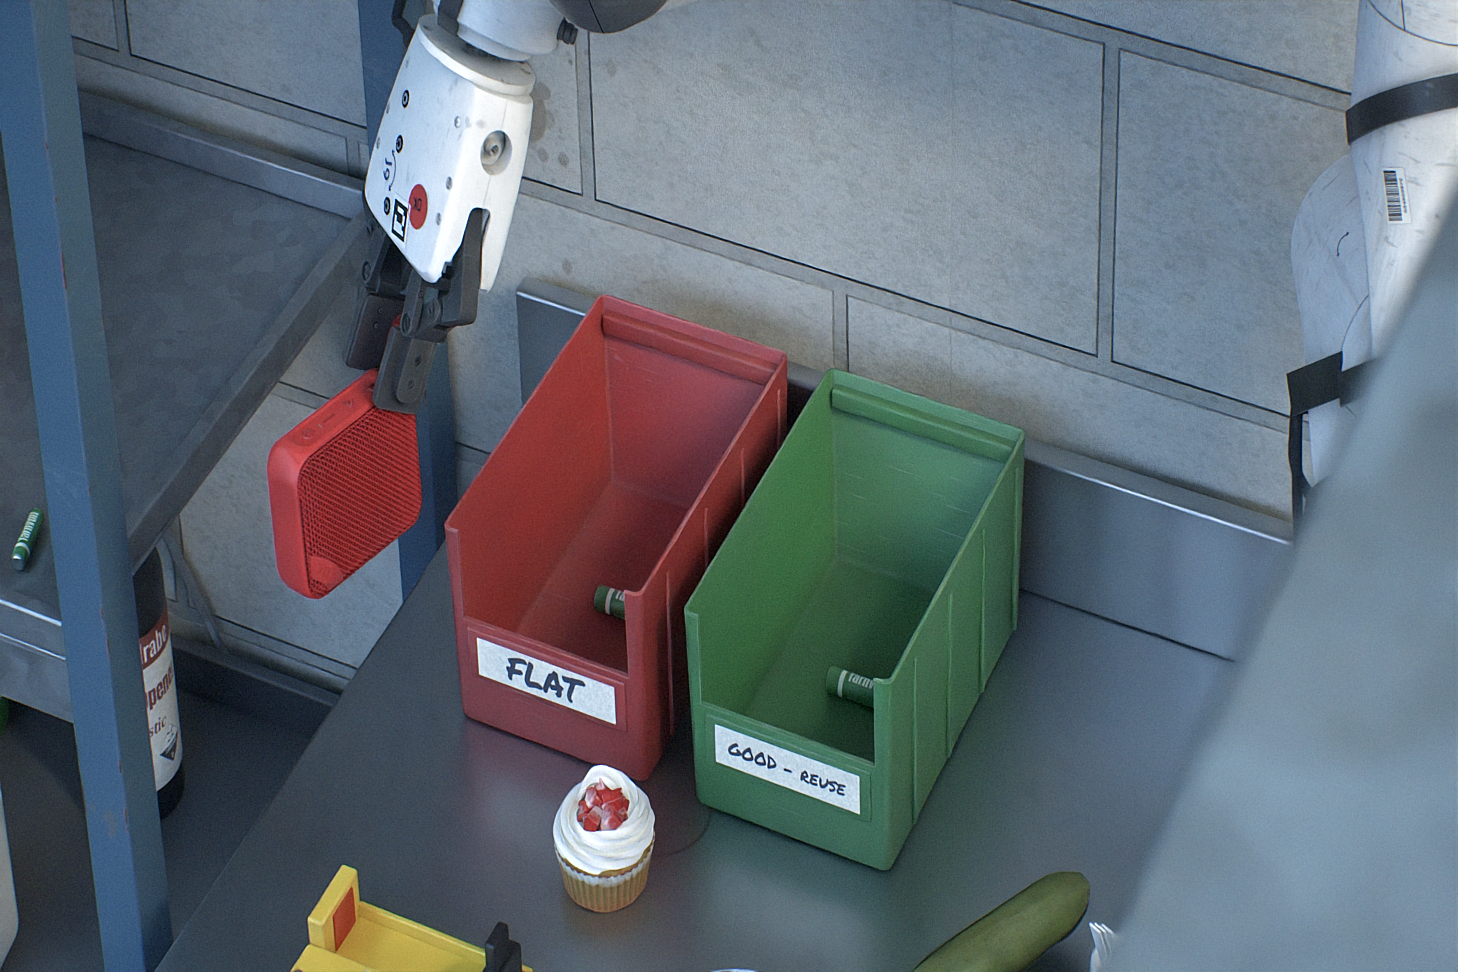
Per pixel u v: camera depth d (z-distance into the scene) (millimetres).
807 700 2678
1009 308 2692
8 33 2348
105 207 2916
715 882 2568
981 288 2696
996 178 2651
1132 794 2612
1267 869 339
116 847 2626
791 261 2761
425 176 2326
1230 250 2590
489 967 2455
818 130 2701
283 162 2906
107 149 2967
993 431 2671
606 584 2767
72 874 3060
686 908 2552
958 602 2591
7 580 2629
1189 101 2555
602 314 2783
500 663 2640
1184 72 2547
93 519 2500
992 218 2666
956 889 2556
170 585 3196
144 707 2602
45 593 2619
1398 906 336
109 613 2539
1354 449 378
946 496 2712
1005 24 2594
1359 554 367
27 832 3094
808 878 2568
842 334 2768
